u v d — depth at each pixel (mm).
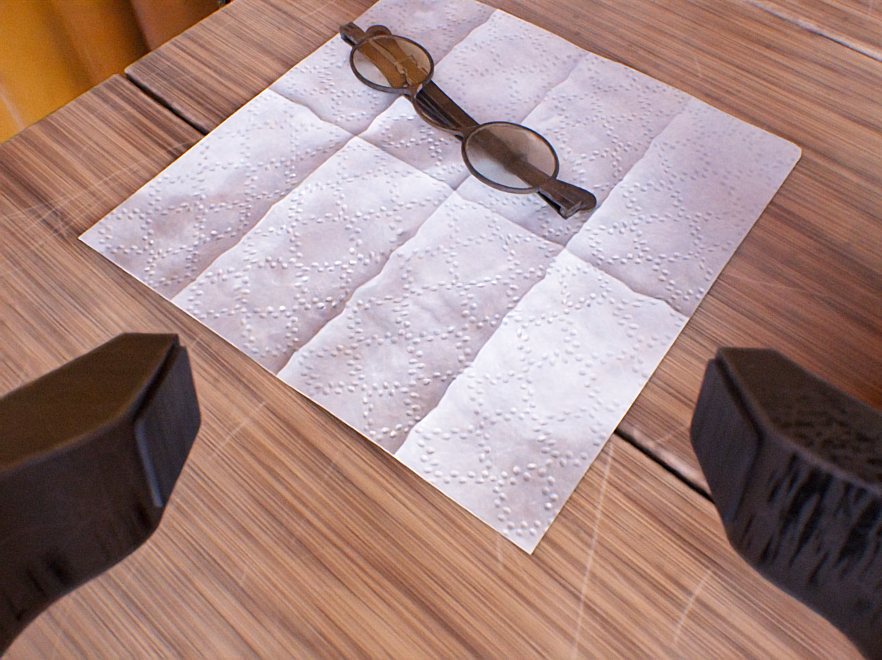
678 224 213
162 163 227
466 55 251
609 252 208
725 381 103
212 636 156
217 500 172
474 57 250
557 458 176
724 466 102
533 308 197
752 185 221
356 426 178
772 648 155
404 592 161
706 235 211
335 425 181
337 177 222
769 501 93
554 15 264
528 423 181
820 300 200
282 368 189
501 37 255
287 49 255
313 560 164
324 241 209
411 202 217
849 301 200
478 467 175
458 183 221
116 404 93
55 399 93
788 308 199
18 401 93
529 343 192
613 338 193
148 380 98
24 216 216
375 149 229
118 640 156
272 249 208
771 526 94
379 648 155
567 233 211
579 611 159
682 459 176
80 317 198
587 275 203
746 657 154
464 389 184
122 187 222
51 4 535
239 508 171
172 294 200
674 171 224
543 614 158
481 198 218
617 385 186
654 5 267
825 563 90
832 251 209
